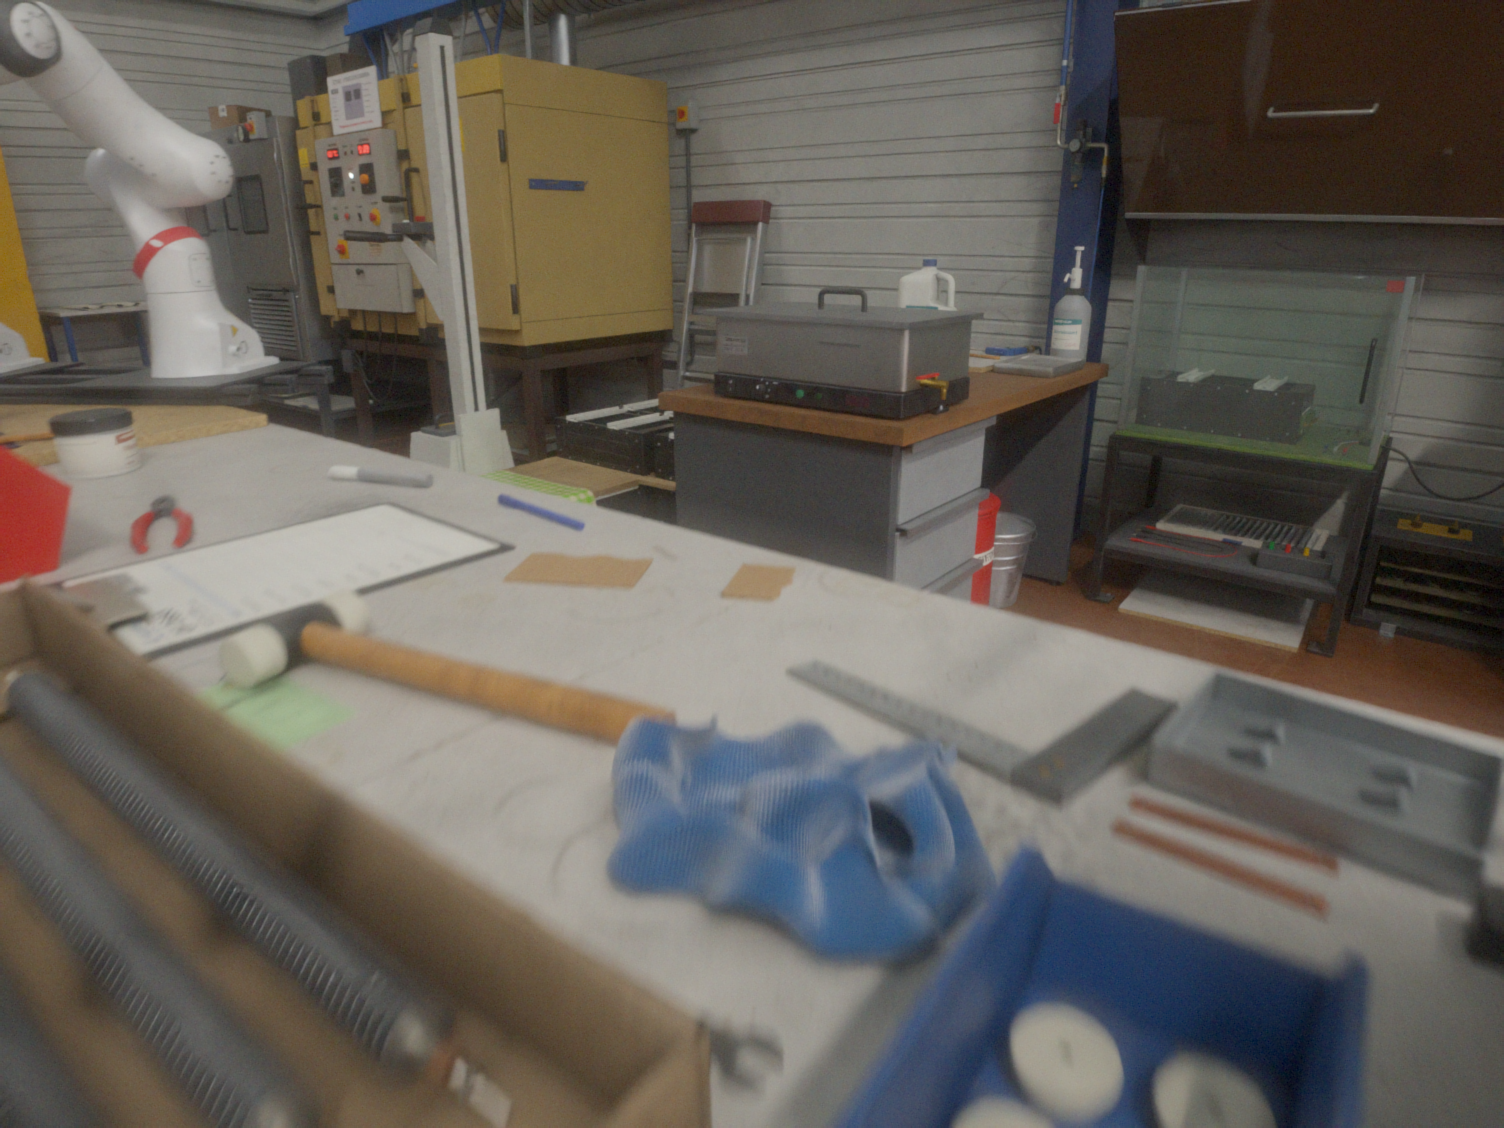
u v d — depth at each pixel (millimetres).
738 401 2112
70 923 313
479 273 3804
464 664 534
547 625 652
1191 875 393
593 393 5177
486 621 659
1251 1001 293
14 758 466
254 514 917
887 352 1843
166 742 447
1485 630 2607
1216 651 2554
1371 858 394
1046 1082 275
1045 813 438
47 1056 259
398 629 645
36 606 541
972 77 3352
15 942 340
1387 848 388
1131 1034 308
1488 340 2604
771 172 4023
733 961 348
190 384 1416
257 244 4823
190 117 5427
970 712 532
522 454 4154
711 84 4102
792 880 336
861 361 1887
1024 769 453
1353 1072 211
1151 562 2761
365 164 3982
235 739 382
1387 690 2322
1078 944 324
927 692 556
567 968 264
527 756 487
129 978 287
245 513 921
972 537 2307
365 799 448
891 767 416
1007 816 436
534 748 495
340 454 1173
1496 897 345
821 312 2008
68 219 5050
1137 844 414
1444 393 2713
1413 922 361
